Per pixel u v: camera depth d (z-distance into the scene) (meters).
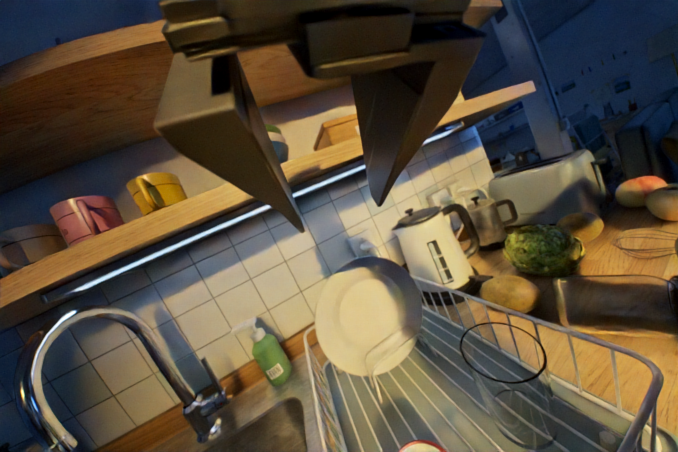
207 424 0.353
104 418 0.367
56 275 0.211
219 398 0.364
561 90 2.416
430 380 0.269
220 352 0.447
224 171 0.058
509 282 0.315
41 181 0.354
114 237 0.233
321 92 0.553
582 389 0.189
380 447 0.218
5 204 0.331
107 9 0.392
